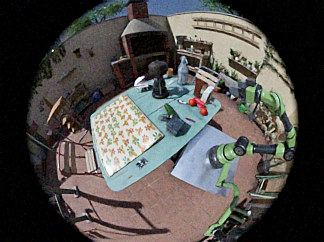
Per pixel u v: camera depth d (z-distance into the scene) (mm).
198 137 595
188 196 776
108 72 1984
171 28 1582
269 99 81
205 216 534
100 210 565
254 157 840
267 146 118
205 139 581
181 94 685
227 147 334
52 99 844
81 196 618
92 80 1763
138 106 635
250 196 446
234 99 1719
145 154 433
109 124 556
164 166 1040
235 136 1155
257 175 618
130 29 954
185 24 1164
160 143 464
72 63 865
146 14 764
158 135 468
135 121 537
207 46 1404
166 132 499
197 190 806
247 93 150
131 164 404
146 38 1714
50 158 865
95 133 517
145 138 467
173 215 626
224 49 1093
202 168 469
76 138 1342
